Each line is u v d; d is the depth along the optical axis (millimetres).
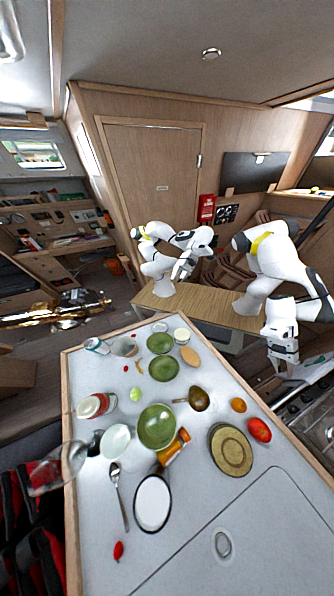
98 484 388
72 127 933
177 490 377
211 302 1061
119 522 346
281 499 363
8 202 1571
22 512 354
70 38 415
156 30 401
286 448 427
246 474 365
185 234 672
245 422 473
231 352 1328
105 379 584
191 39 434
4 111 872
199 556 312
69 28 386
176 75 599
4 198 1510
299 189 1537
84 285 2382
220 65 550
